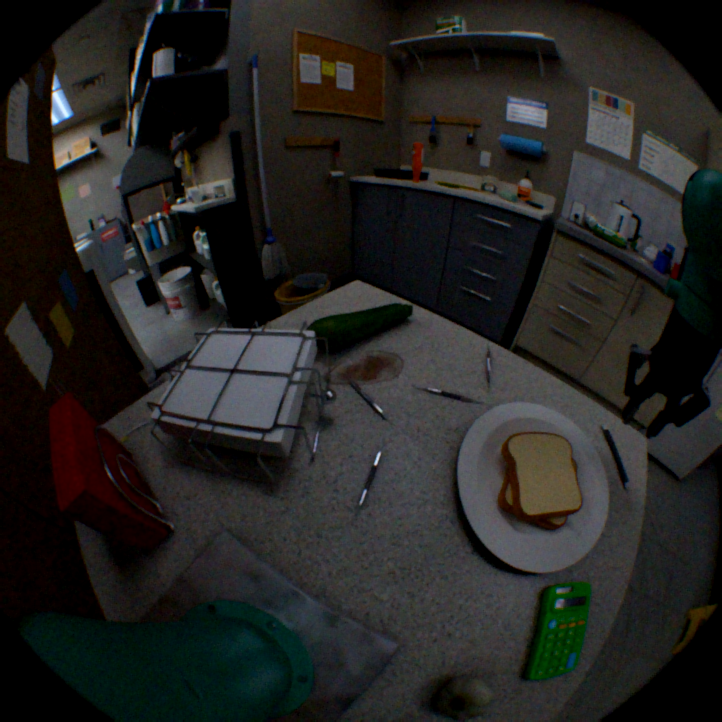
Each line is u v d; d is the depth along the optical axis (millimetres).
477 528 194
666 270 582
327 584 173
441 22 628
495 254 1196
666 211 574
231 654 65
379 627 141
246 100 804
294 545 200
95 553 137
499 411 296
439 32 705
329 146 1304
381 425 305
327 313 485
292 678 87
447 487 244
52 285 374
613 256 724
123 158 2128
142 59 416
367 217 1673
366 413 318
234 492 235
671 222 577
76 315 526
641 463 215
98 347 661
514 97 881
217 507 220
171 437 278
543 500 193
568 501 186
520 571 164
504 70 774
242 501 229
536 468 221
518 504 196
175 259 2092
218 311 1720
